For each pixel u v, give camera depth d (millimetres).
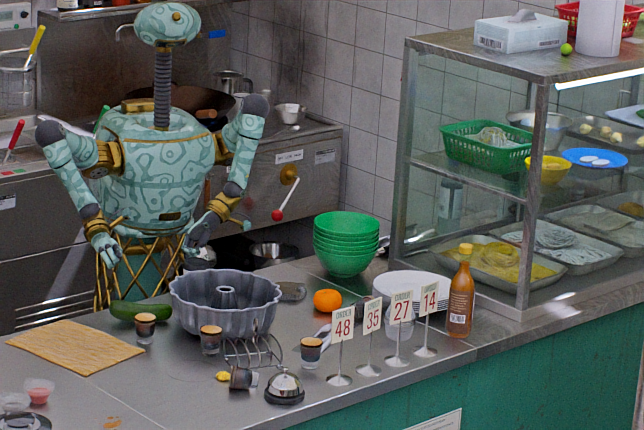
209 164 4057
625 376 4174
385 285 3910
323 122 5839
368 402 3484
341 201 5937
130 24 5762
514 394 3851
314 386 3420
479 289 3943
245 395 3358
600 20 3826
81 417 3214
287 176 5634
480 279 3980
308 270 4093
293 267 4108
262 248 6044
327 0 5801
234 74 6065
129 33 5837
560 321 3867
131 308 3672
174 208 4039
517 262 4049
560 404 4000
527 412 3910
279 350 3594
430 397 3629
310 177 5737
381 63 5647
